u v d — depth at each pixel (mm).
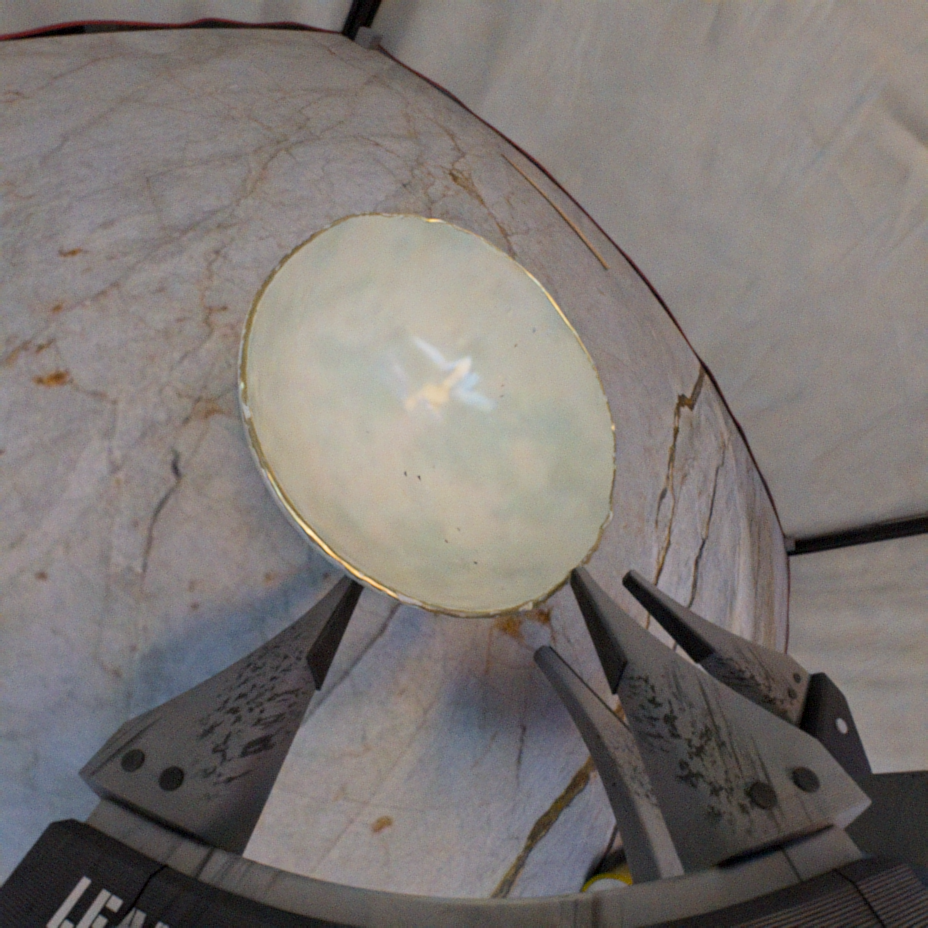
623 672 68
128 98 137
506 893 125
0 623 67
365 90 283
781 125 225
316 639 79
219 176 166
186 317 141
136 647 96
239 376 80
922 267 217
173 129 153
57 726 67
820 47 147
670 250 442
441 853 121
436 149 301
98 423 109
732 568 394
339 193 214
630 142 340
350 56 302
